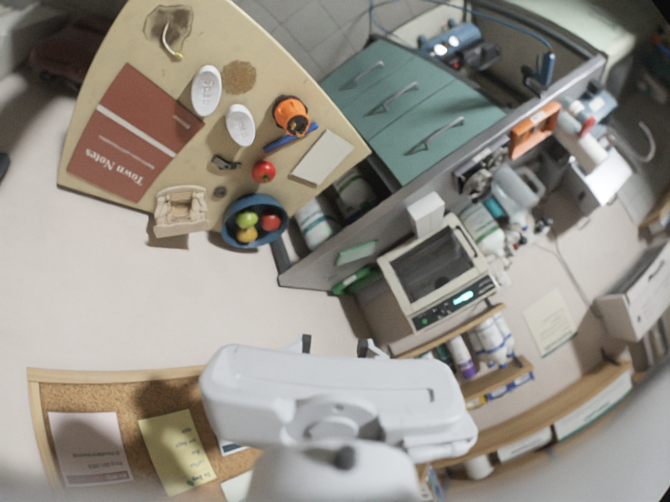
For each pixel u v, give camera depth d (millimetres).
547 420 493
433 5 688
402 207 631
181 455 264
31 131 224
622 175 376
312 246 934
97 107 229
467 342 915
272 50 302
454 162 530
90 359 245
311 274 804
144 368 323
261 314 665
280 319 719
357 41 851
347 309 1133
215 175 494
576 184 559
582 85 319
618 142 487
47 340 189
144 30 176
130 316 353
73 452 125
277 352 180
